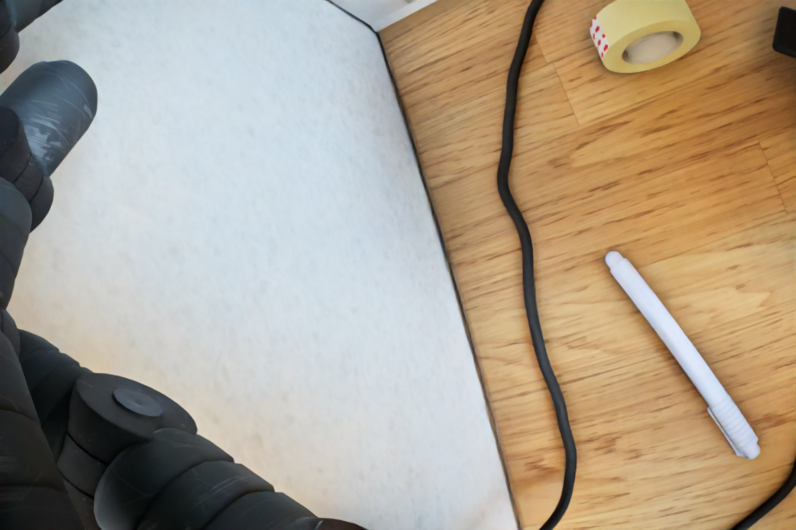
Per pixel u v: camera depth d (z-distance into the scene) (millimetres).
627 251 303
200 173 217
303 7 327
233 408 192
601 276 310
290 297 236
